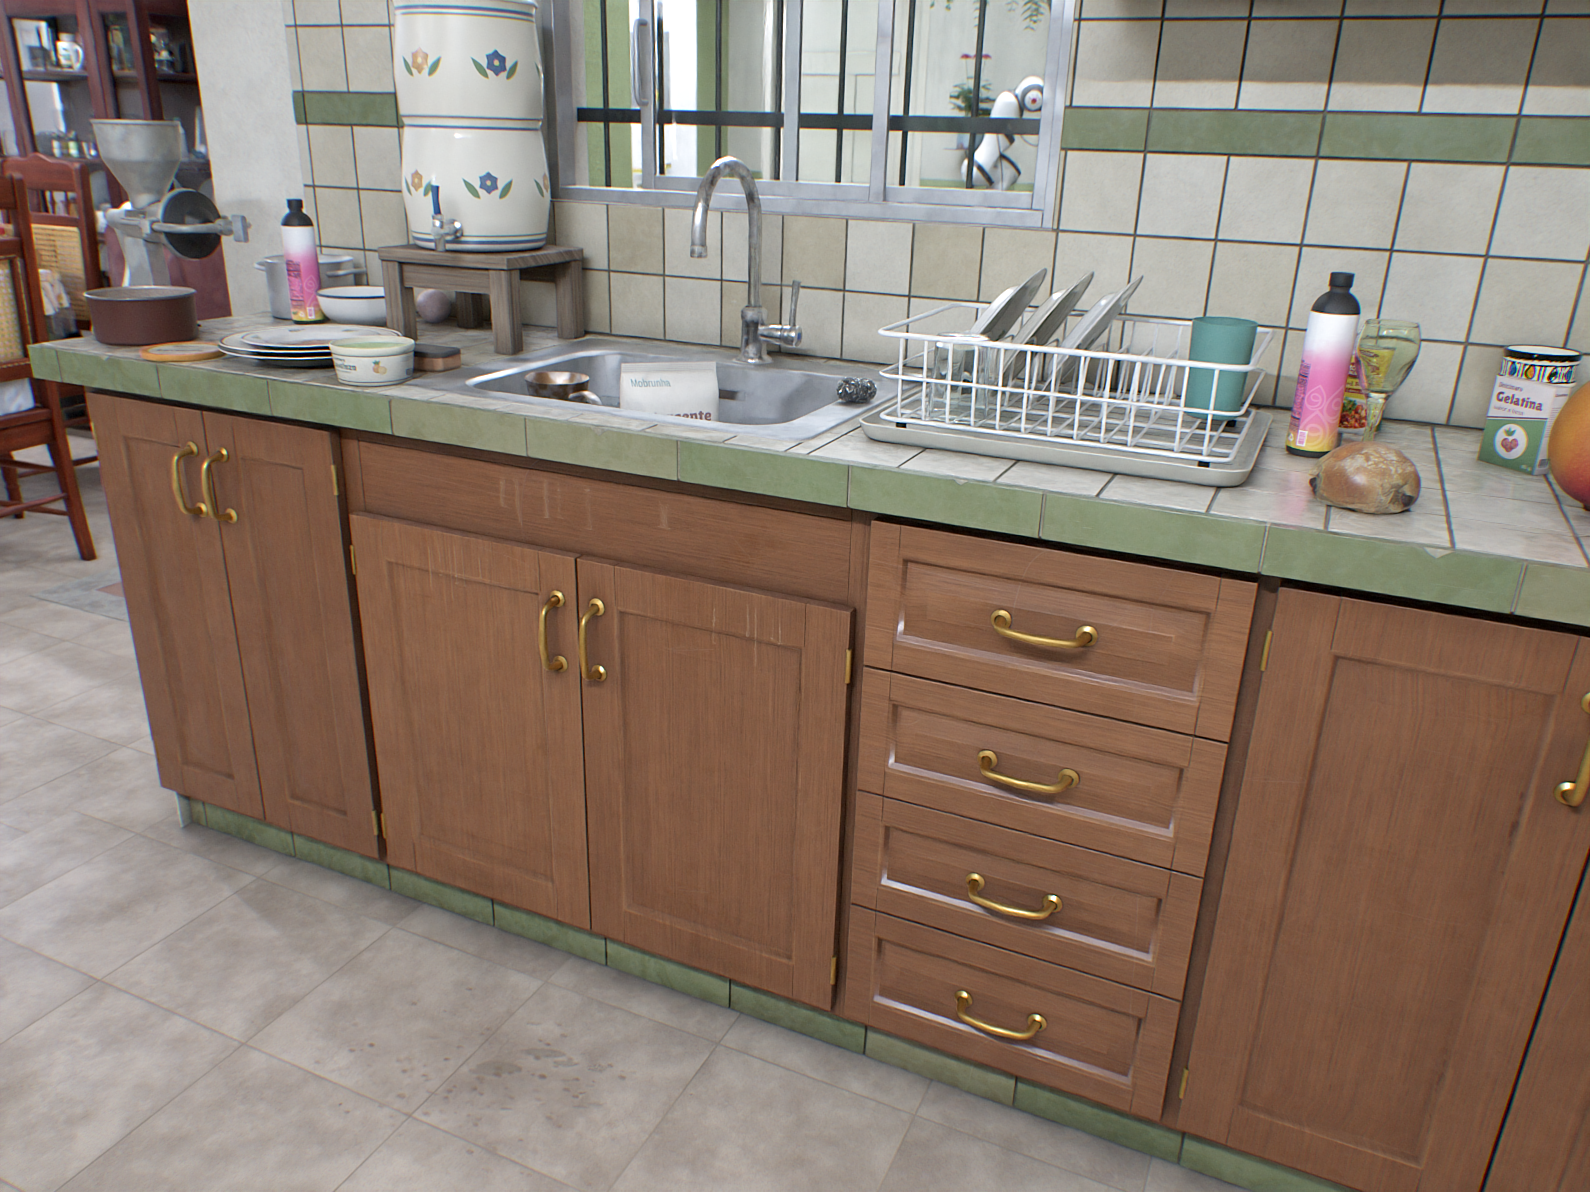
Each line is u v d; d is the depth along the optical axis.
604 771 1.657
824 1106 1.626
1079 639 1.270
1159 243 1.664
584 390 1.701
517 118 1.821
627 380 1.591
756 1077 1.672
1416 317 1.561
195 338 1.937
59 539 3.689
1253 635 1.238
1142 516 1.202
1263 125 1.563
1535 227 1.476
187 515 1.864
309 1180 1.487
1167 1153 1.547
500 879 1.821
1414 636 1.152
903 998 1.572
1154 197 1.647
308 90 2.192
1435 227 1.520
